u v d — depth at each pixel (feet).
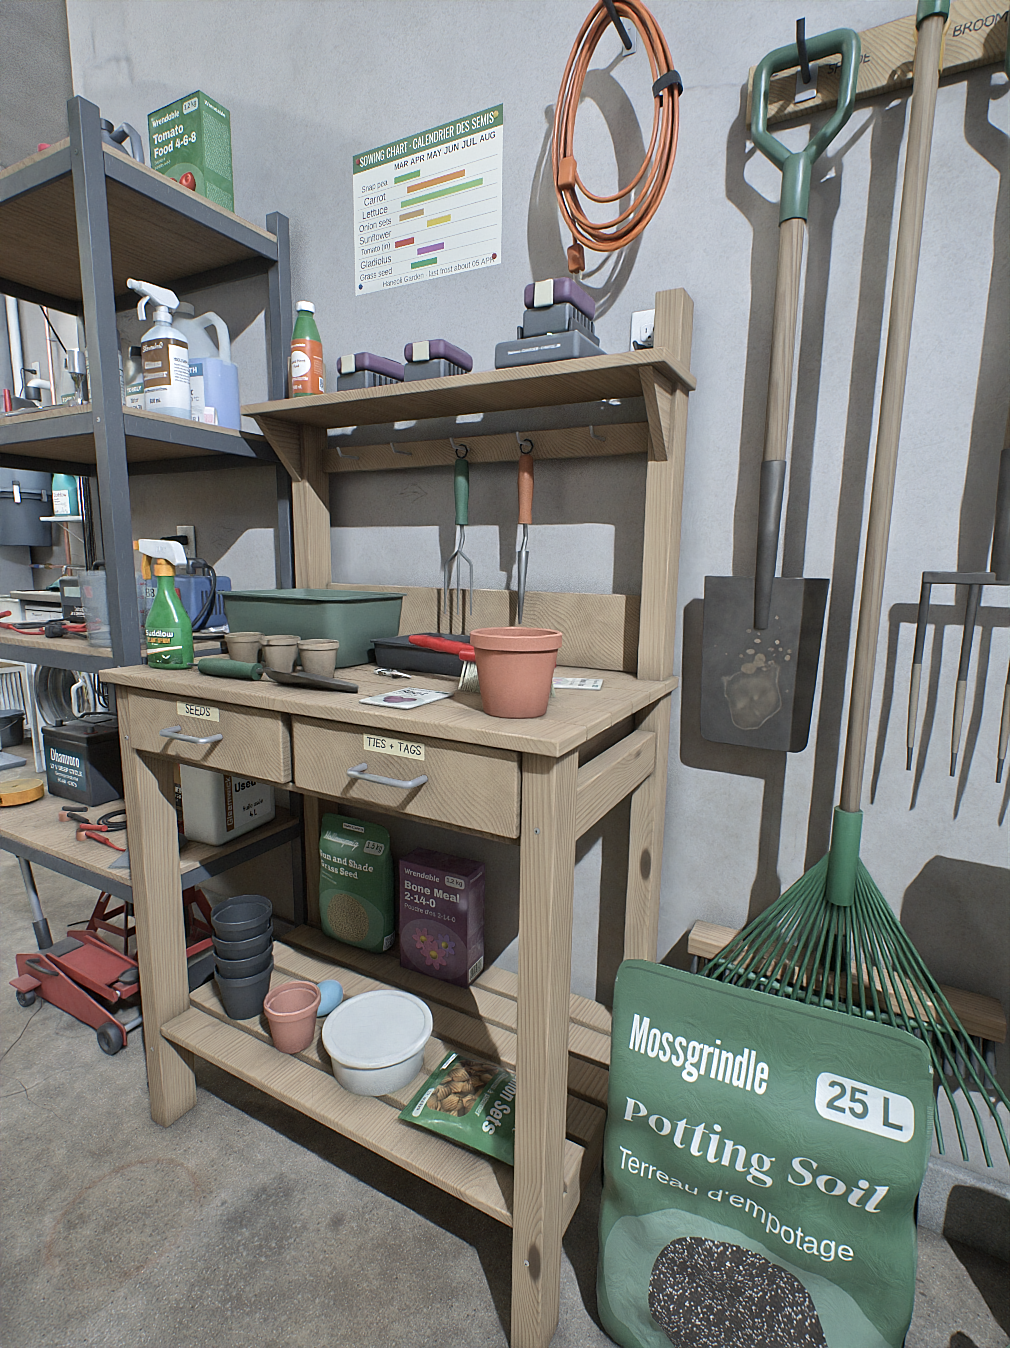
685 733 4.055
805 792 3.771
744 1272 2.734
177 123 4.621
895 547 3.400
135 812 3.954
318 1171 4.007
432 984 4.637
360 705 3.011
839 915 3.251
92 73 5.745
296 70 4.739
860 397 3.382
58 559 13.840
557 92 3.892
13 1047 4.973
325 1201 3.821
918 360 3.246
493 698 2.806
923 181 2.694
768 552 3.489
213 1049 3.994
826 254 3.367
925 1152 2.472
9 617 11.181
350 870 4.922
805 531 3.587
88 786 5.608
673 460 3.555
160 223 4.514
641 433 3.770
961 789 3.408
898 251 2.766
